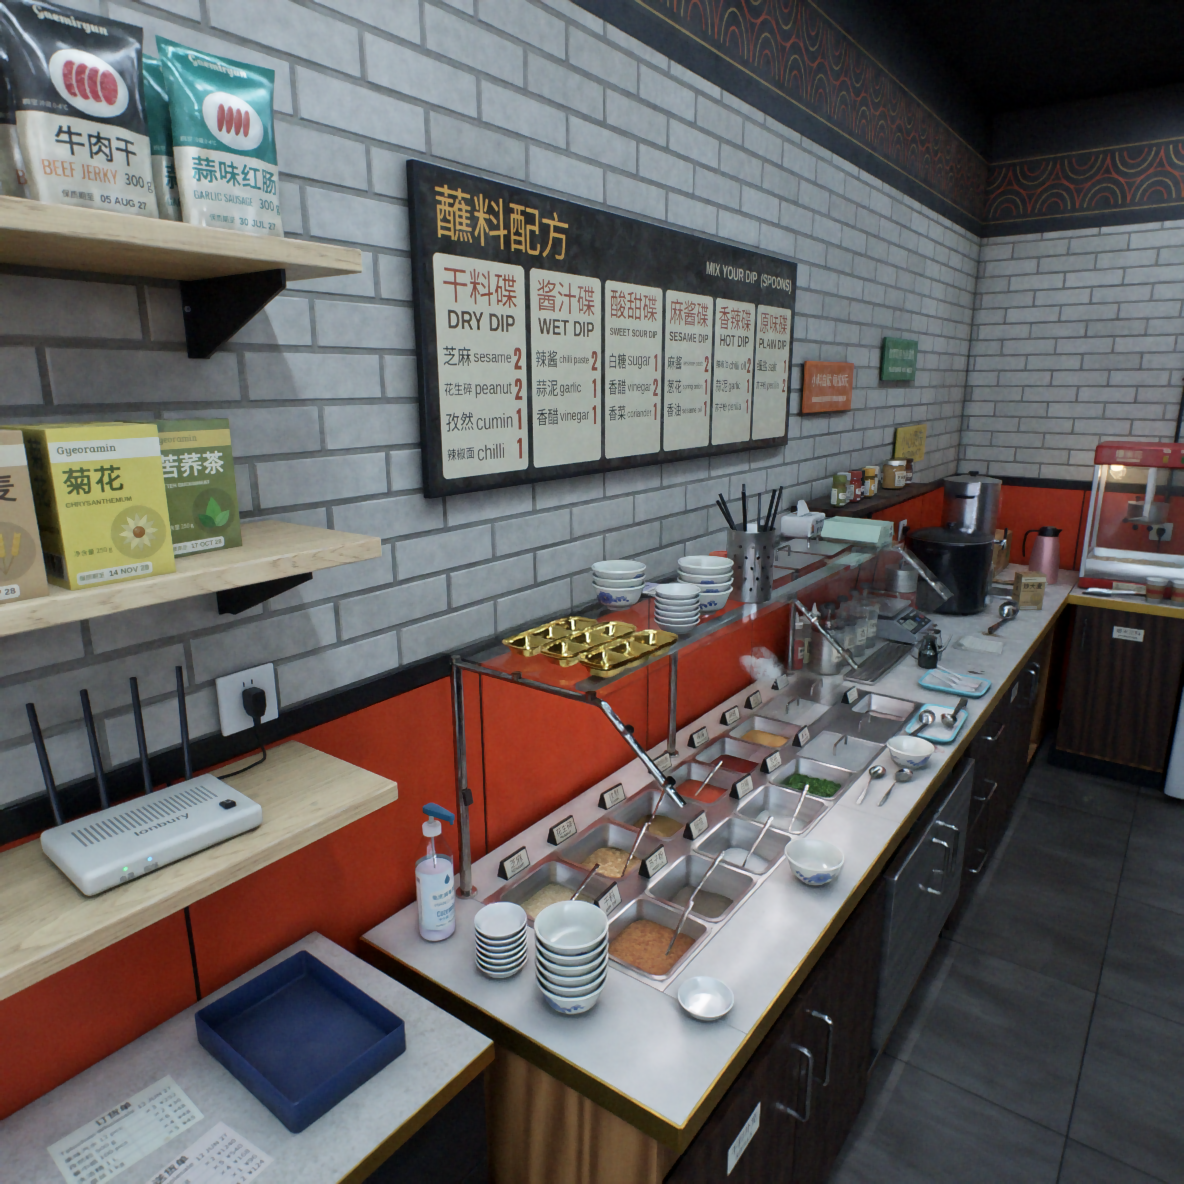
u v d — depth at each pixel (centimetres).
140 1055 110.7
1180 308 369.8
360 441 129.2
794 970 133.8
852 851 167.3
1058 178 386.5
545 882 163.0
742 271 214.1
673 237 186.2
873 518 338.3
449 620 150.6
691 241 192.5
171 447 90.6
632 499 193.3
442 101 132.4
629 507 192.7
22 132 71.5
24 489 73.7
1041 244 395.7
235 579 89.7
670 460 199.2
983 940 270.5
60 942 81.1
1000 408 420.3
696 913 147.3
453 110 134.5
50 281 92.5
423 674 146.8
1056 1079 216.7
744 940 140.8
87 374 96.8
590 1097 114.5
